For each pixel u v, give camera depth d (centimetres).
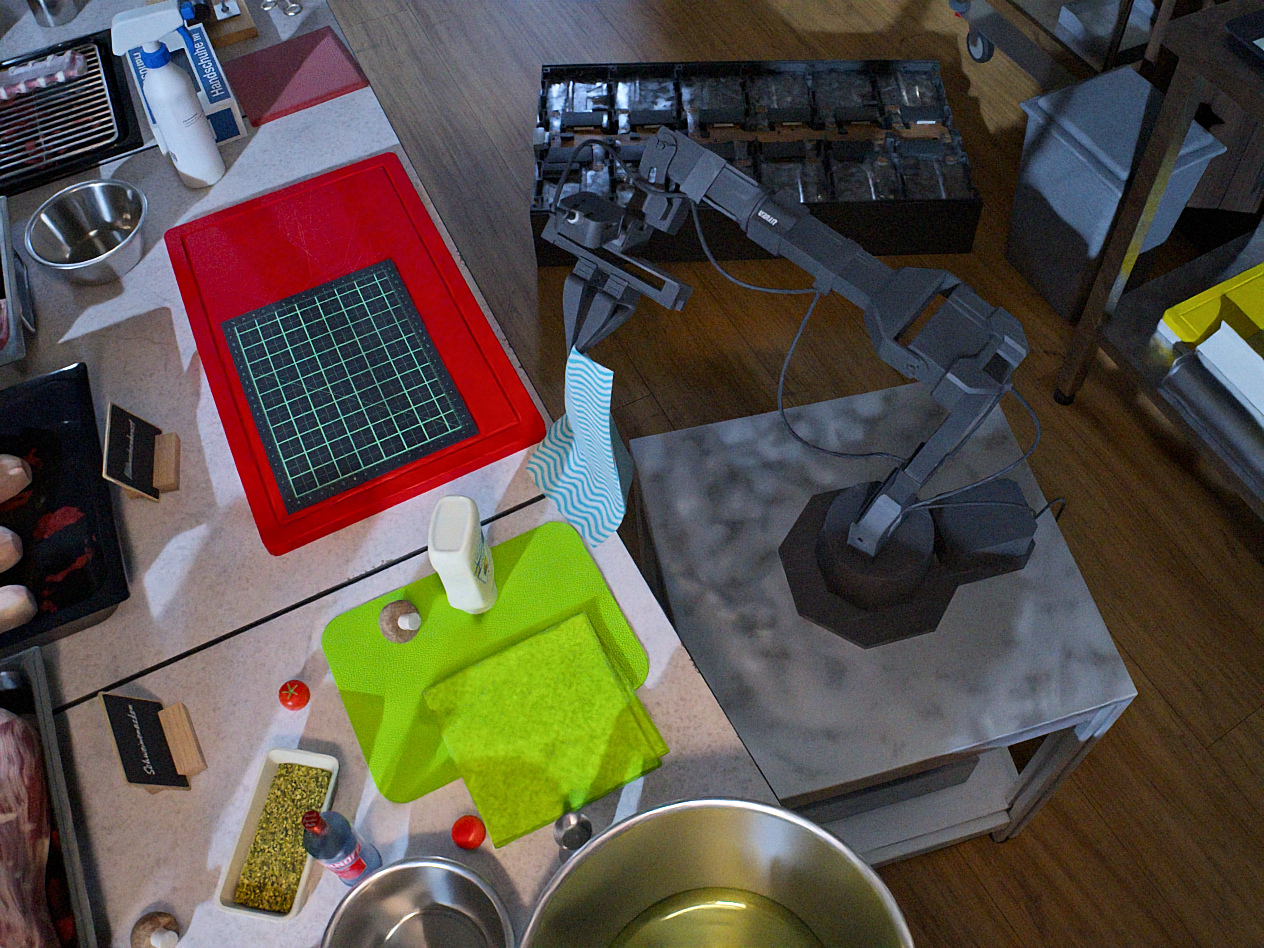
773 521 132.1
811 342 230.8
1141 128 213.8
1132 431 222.1
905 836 153.1
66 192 132.6
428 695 101.1
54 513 110.1
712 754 101.4
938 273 98.2
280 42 165.6
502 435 120.2
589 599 110.4
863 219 239.0
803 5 309.9
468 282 136.7
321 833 80.6
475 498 117.1
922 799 156.8
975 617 125.8
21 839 84.5
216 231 136.3
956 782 157.1
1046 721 118.1
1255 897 163.3
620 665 106.1
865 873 83.4
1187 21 159.1
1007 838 165.9
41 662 93.6
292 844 89.4
